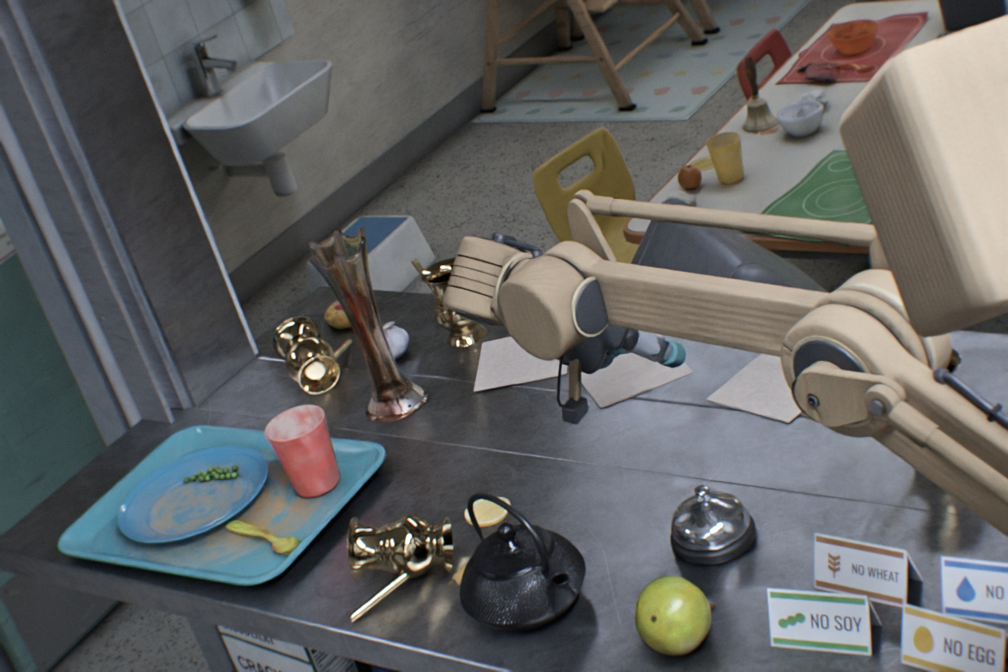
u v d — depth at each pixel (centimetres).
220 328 217.4
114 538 190.3
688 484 168.9
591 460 177.9
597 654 149.3
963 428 111.8
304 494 185.6
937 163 69.8
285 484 190.5
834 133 337.5
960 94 69.9
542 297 138.9
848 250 295.4
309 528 180.7
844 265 391.5
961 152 69.6
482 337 209.9
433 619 160.7
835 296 118.1
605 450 178.9
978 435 111.2
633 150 489.0
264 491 190.4
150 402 212.7
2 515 319.8
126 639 336.0
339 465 190.9
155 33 435.3
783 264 247.9
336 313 223.4
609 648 149.6
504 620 152.0
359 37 503.3
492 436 188.0
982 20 364.6
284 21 474.9
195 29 446.8
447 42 539.2
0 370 317.7
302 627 166.8
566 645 151.6
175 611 180.1
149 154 205.3
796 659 141.5
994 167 69.5
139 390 212.6
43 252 213.2
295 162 483.8
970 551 147.7
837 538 146.7
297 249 485.8
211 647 247.2
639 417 182.9
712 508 156.1
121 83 200.8
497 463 182.6
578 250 142.8
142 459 206.4
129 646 333.4
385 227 452.4
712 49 545.9
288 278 475.7
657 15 592.5
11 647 324.2
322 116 445.8
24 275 321.4
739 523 155.7
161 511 192.3
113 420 226.5
